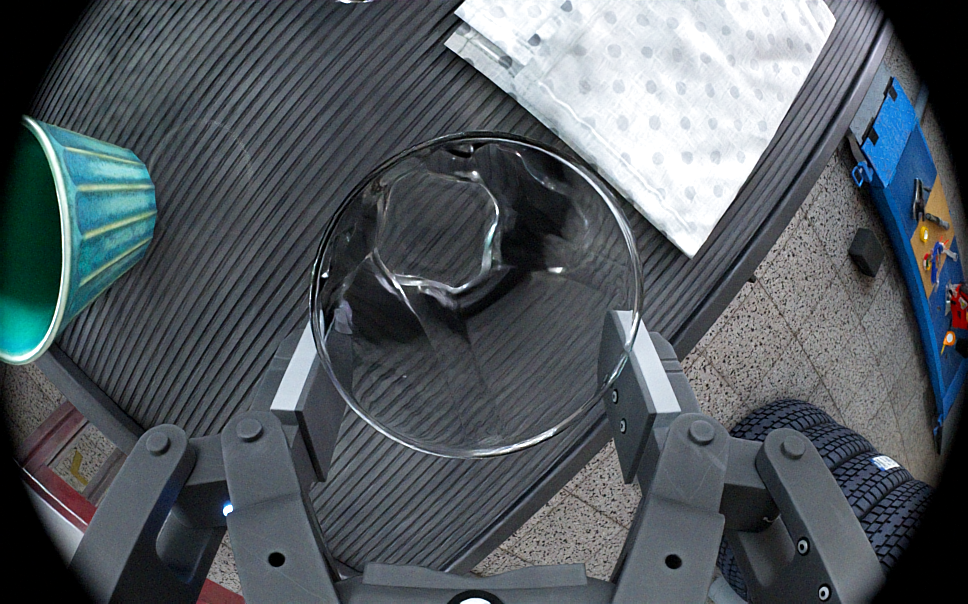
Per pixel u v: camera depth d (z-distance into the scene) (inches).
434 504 10.57
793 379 60.79
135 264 8.17
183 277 8.42
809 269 56.55
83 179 4.88
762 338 57.74
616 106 8.68
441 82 8.33
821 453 46.45
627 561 2.21
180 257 8.31
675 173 9.20
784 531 3.13
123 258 6.65
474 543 10.91
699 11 8.38
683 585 2.02
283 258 8.70
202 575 2.89
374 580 2.35
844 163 53.65
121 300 8.26
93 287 5.71
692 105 8.89
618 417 4.21
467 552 10.89
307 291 8.95
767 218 10.06
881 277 60.03
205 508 3.04
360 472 10.04
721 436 3.13
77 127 7.12
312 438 3.59
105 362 8.50
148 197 7.45
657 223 9.54
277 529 2.29
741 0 8.41
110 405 8.57
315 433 3.67
